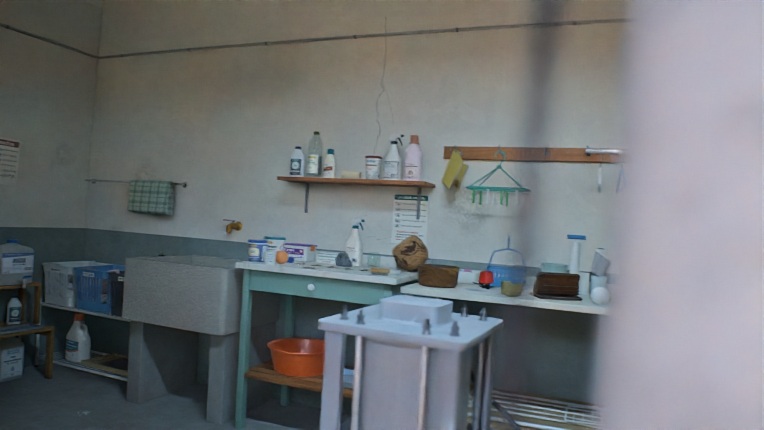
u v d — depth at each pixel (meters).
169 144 3.745
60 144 3.780
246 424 2.930
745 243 0.131
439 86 3.064
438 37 3.077
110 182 3.933
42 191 3.671
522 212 0.143
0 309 3.428
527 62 2.894
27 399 3.023
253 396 3.166
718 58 0.140
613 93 2.733
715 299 0.136
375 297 2.600
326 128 3.310
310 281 2.727
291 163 3.222
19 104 3.480
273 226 3.419
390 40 3.181
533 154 0.143
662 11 0.159
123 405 3.065
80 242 3.976
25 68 3.502
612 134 2.729
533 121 0.143
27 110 3.535
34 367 3.618
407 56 3.139
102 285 3.503
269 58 3.476
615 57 2.735
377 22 3.215
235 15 3.586
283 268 2.749
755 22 0.133
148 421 2.864
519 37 2.913
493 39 2.964
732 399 0.130
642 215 0.160
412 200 3.090
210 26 3.657
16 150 3.480
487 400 1.699
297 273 2.719
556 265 2.642
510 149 2.890
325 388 1.567
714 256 0.137
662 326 0.148
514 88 2.914
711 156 0.139
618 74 2.728
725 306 0.133
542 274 2.379
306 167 3.350
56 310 3.813
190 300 2.915
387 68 3.181
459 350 1.386
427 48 3.098
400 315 1.602
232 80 3.574
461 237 2.988
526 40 2.899
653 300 0.152
